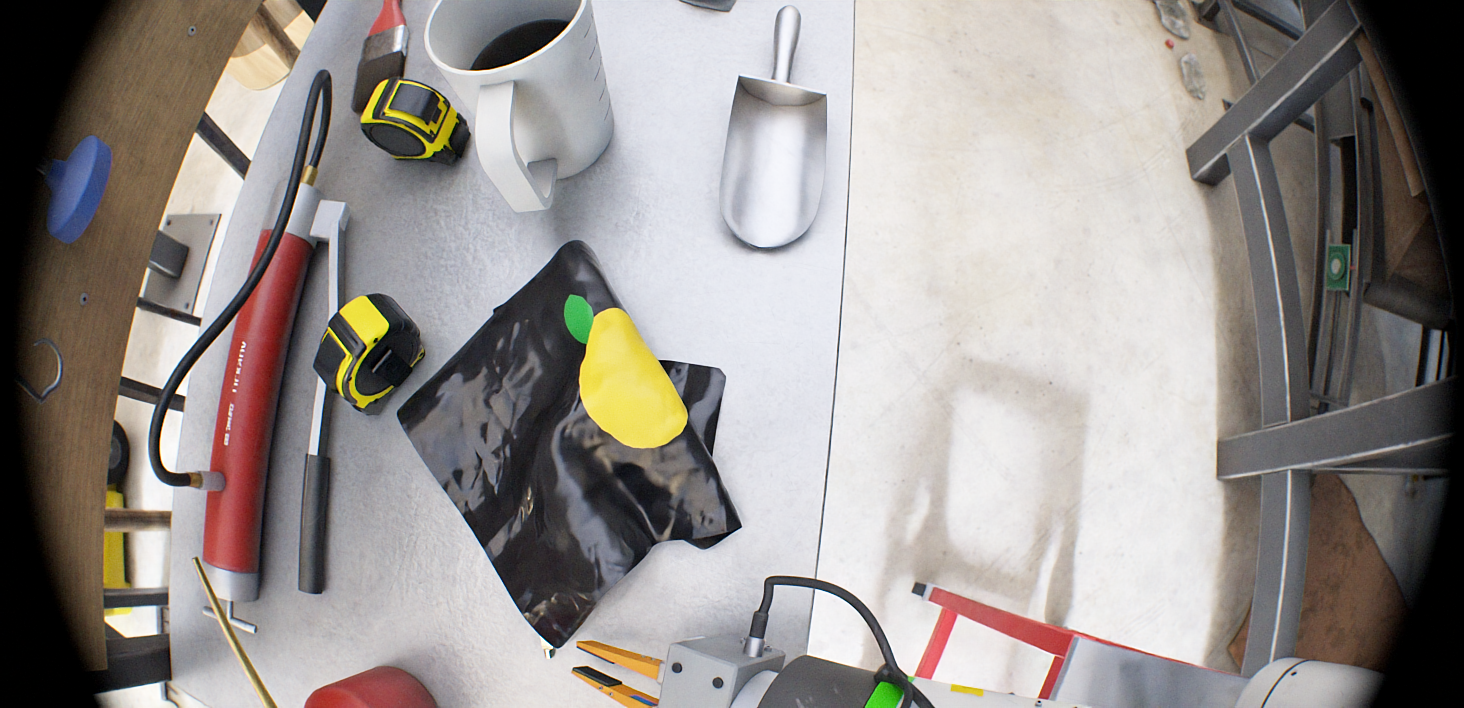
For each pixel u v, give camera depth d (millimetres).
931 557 1229
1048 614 1194
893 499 1257
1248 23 1615
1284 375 1032
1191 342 1328
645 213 486
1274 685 369
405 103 427
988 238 1384
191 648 397
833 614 1206
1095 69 1511
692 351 462
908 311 1344
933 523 1245
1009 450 1276
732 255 478
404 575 423
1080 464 1267
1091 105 1479
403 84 429
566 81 381
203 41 370
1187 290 1359
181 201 1445
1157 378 1309
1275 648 889
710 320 467
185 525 425
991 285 1358
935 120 1454
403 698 364
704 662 320
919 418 1293
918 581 1218
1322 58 819
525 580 406
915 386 1308
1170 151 1454
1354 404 1283
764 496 439
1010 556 1226
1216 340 1330
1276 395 1055
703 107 508
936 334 1333
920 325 1338
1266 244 1110
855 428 1290
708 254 478
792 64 491
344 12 552
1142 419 1287
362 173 500
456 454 437
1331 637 1117
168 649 397
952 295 1353
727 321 467
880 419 1293
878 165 1424
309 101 391
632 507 415
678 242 481
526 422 439
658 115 507
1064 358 1320
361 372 397
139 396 546
